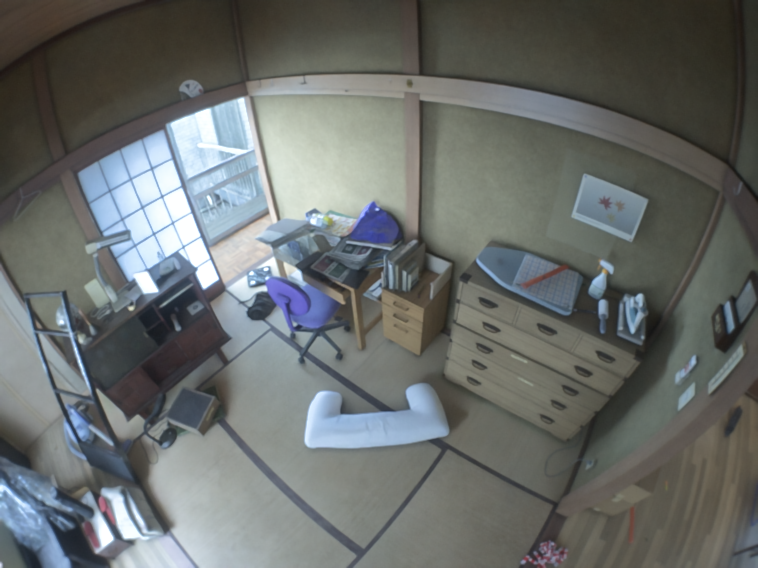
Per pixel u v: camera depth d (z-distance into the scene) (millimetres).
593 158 1279
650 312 1422
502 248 1808
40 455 1629
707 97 666
